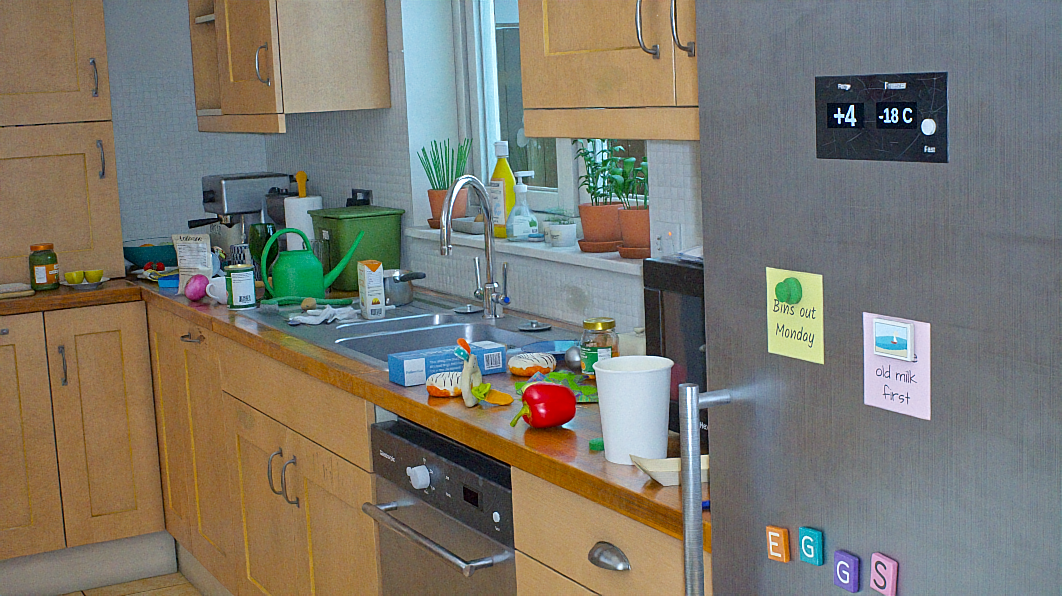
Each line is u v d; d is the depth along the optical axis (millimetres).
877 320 1358
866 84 1343
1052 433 1191
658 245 2880
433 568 2597
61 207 4406
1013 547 1244
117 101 4793
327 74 3933
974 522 1282
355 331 3393
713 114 1564
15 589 4254
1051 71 1151
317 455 3070
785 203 1471
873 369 1380
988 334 1244
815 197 1429
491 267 3348
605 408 2044
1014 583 1247
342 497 2960
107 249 4479
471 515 2416
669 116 2239
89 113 4409
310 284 3770
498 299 3312
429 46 3958
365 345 3214
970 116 1234
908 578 1368
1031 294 1196
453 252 3780
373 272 3452
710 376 1624
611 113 2387
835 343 1426
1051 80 1152
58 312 4194
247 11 4029
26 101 4317
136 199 4857
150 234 4892
